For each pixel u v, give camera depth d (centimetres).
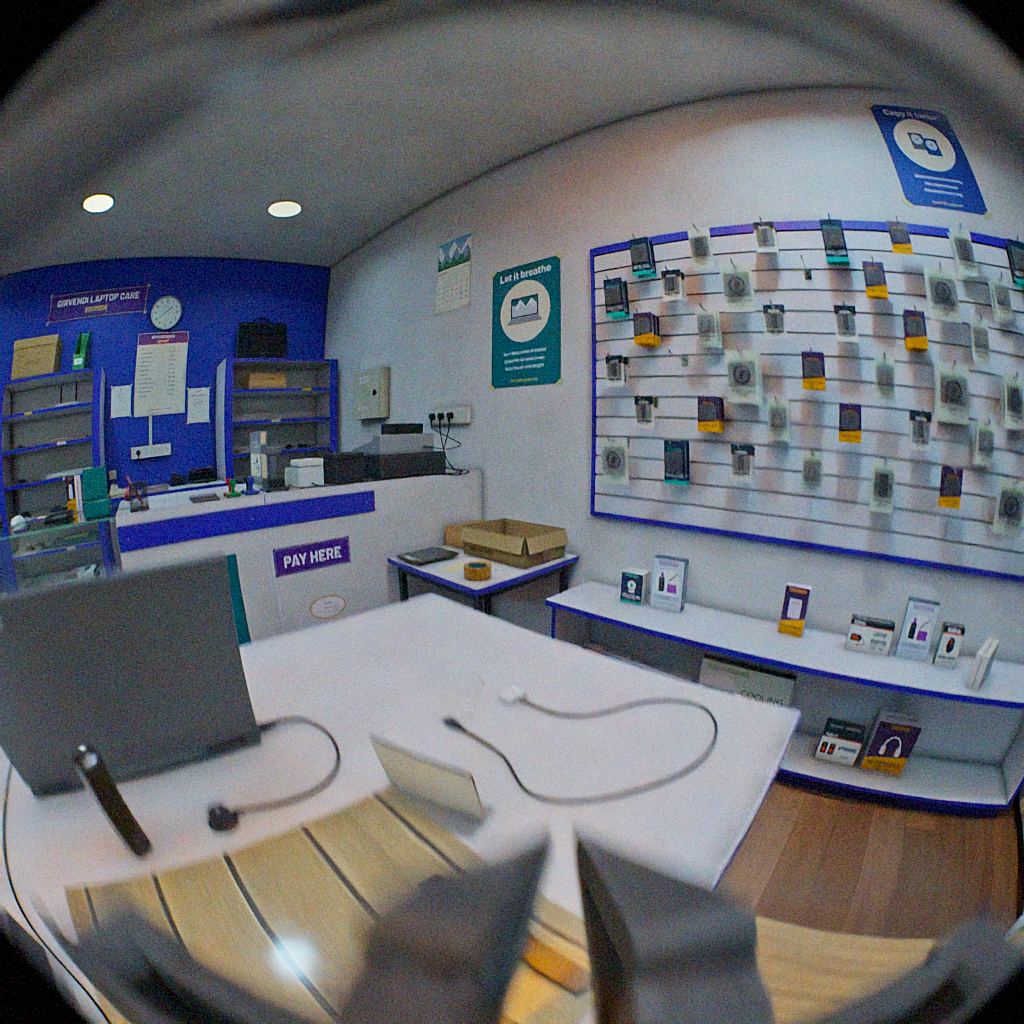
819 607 131.2
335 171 177.6
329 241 272.1
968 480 89.2
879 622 107.8
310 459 166.0
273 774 35.0
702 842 28.8
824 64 68.8
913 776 92.0
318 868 24.8
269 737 40.8
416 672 59.3
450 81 117.0
